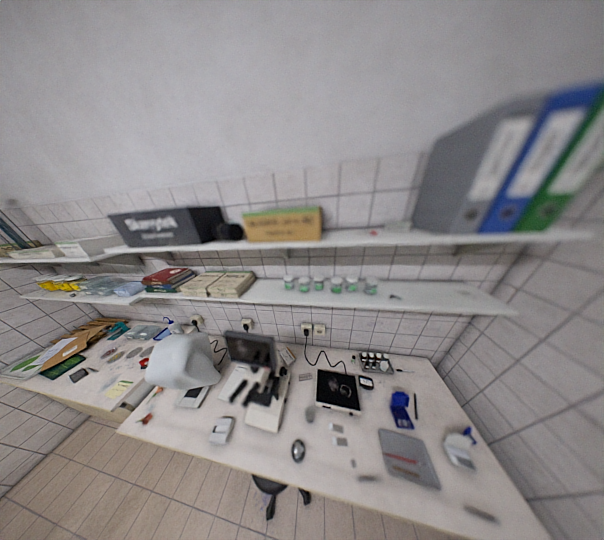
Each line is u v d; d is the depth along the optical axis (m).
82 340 1.155
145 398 0.890
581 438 0.449
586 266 0.442
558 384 0.493
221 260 0.867
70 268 1.175
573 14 0.337
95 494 1.004
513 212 0.365
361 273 0.753
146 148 0.637
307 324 0.999
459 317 0.784
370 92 0.448
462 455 0.590
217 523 0.876
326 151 0.537
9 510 0.974
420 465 0.590
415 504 0.517
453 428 0.676
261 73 0.467
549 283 0.514
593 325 0.430
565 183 0.323
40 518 0.938
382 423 0.709
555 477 0.499
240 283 0.723
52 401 1.218
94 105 0.590
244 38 0.437
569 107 0.273
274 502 0.924
